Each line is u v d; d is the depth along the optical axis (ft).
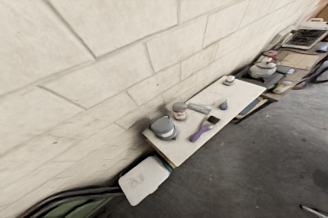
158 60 1.059
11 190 1.094
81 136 1.156
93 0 0.533
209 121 1.836
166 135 1.509
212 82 2.537
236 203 3.036
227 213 2.941
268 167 3.436
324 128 3.897
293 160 3.450
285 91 2.568
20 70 0.550
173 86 1.584
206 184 3.409
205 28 1.140
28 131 0.787
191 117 1.995
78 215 2.023
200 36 1.181
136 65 0.947
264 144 3.872
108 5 0.577
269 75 2.480
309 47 3.350
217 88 2.365
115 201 3.496
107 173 2.579
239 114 4.120
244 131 4.276
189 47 1.198
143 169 2.891
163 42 0.948
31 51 0.528
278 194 3.020
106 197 2.388
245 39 1.953
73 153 1.276
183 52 1.196
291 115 4.390
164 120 1.371
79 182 1.965
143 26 0.757
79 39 0.603
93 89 0.862
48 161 1.121
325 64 5.894
